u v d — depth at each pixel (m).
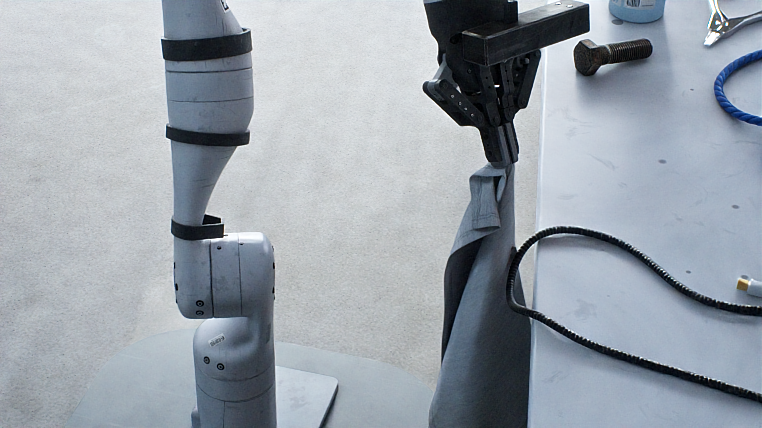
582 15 1.205
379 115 2.922
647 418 1.141
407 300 2.427
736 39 1.676
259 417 1.592
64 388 2.224
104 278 2.455
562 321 1.239
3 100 2.932
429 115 2.927
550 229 1.336
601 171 1.435
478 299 1.321
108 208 2.626
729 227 1.361
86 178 2.705
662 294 1.273
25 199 2.643
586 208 1.381
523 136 2.870
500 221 1.284
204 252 1.476
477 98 1.244
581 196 1.398
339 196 2.678
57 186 2.681
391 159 2.787
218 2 1.420
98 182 2.695
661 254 1.323
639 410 1.148
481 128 1.254
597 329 1.231
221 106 1.435
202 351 1.543
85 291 2.424
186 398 1.782
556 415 1.141
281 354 1.855
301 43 3.166
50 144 2.799
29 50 3.107
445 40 1.221
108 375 1.813
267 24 3.235
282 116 2.909
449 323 1.386
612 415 1.143
